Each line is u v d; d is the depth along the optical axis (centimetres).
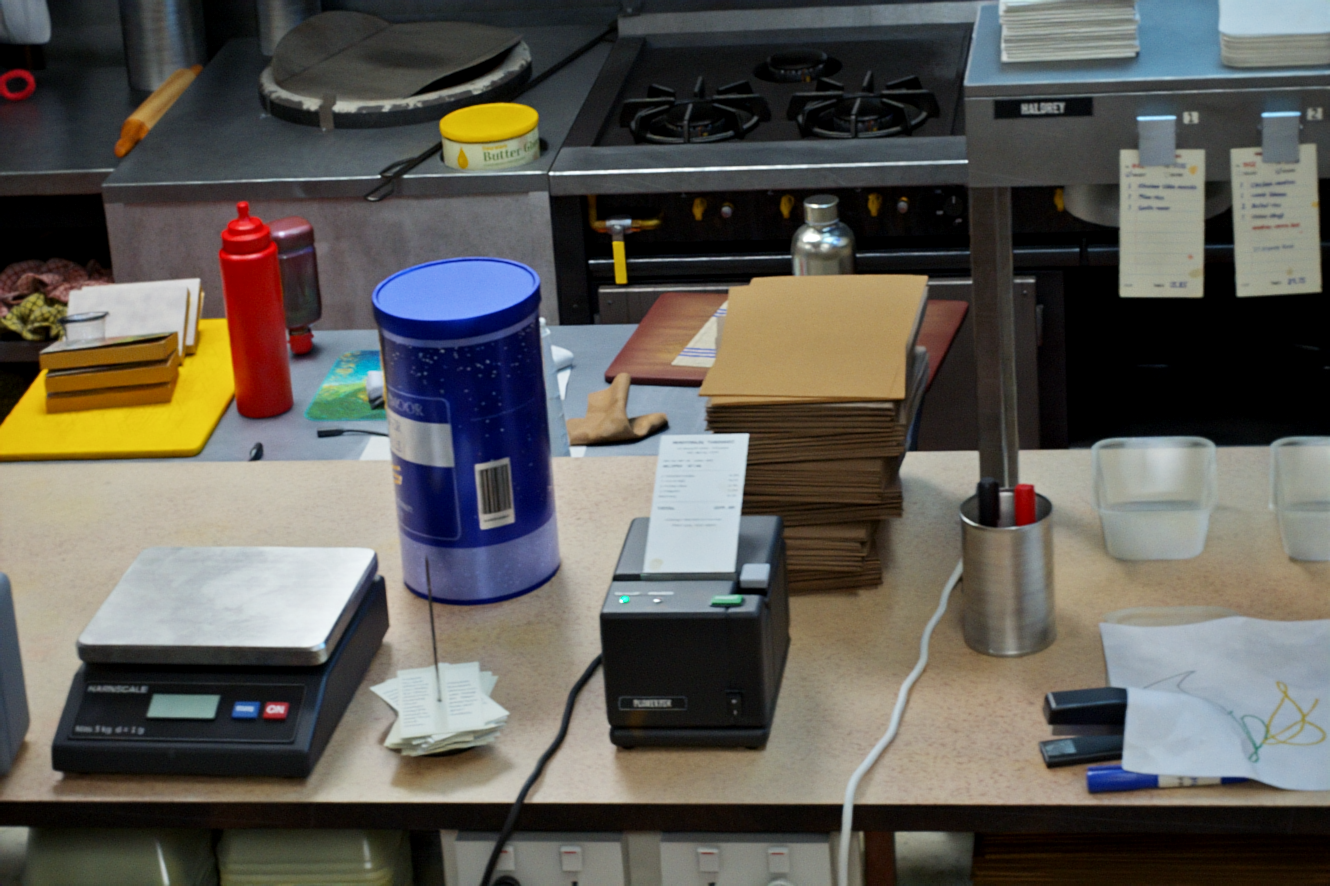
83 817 284.1
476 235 531.1
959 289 514.6
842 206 518.6
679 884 278.6
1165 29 299.3
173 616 294.3
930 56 565.0
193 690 288.0
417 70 571.4
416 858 327.0
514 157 529.6
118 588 300.6
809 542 304.9
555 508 316.7
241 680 288.1
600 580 314.9
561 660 300.3
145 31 596.6
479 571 311.0
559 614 309.0
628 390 423.3
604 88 556.3
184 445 428.2
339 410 438.0
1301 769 271.2
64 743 286.1
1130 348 550.7
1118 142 289.1
